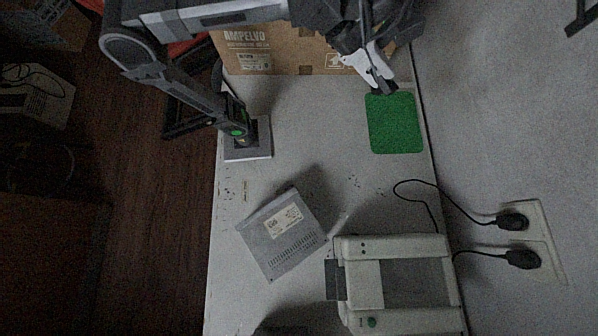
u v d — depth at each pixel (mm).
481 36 533
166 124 1446
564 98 374
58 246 1055
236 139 657
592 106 339
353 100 764
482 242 548
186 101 450
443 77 672
